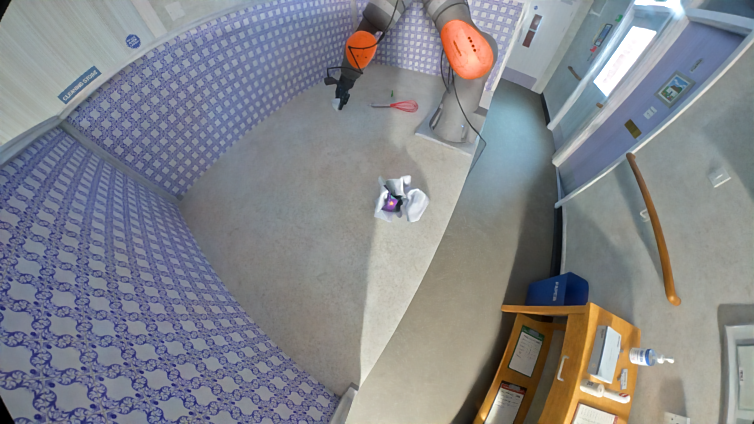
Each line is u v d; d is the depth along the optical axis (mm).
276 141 823
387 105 899
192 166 676
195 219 605
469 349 998
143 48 260
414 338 1065
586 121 1294
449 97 624
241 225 587
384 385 909
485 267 1286
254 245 548
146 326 149
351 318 441
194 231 575
